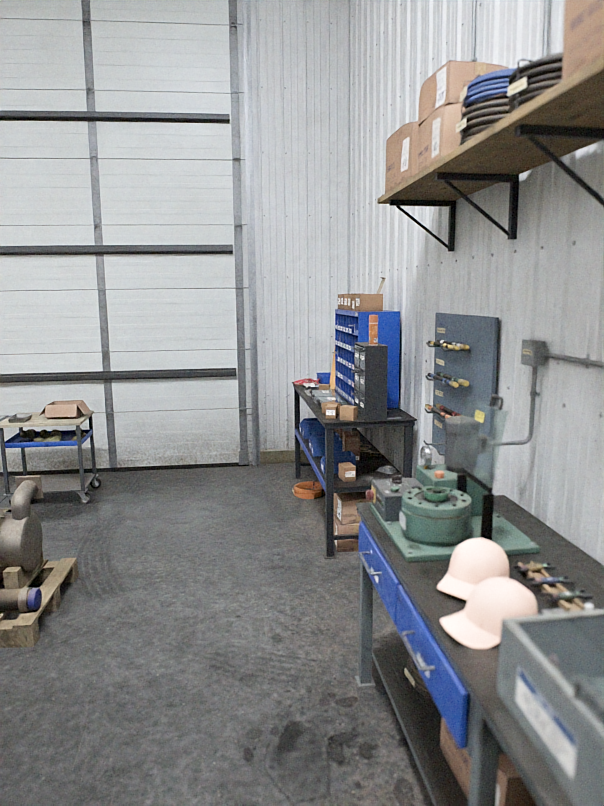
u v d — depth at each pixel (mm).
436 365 3530
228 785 2140
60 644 3035
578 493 2185
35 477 3542
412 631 1793
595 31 1387
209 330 5956
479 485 2132
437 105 2496
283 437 6325
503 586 1576
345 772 2196
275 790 2116
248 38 5576
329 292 6102
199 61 5509
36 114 5348
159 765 2234
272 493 5374
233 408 6132
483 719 1361
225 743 2348
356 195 5617
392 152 3100
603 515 2038
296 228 5966
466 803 1838
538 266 2411
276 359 6171
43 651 2973
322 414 4120
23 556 3317
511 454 2705
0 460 5913
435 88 2519
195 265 5831
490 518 2075
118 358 5888
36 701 2596
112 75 5431
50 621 3254
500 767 1662
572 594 1726
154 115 5479
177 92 5533
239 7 5522
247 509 4975
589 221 2062
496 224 2529
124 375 5857
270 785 2139
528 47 2408
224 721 2474
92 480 5516
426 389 3845
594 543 2094
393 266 4491
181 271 5824
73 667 2843
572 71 1495
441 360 3443
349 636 3097
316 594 3542
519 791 1631
